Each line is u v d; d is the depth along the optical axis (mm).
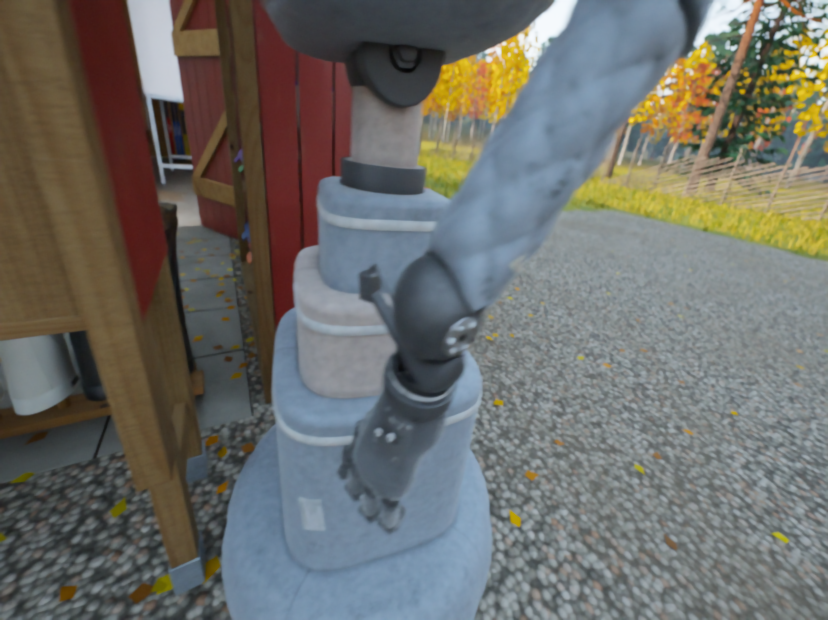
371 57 367
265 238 907
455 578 548
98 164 348
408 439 286
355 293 444
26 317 390
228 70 1578
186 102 2324
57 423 887
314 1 289
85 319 379
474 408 509
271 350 1034
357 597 504
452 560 563
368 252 426
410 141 441
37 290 387
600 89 183
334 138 914
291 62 802
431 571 545
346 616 485
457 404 482
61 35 297
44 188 326
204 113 2250
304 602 493
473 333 232
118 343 404
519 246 209
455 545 585
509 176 199
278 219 917
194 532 625
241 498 622
